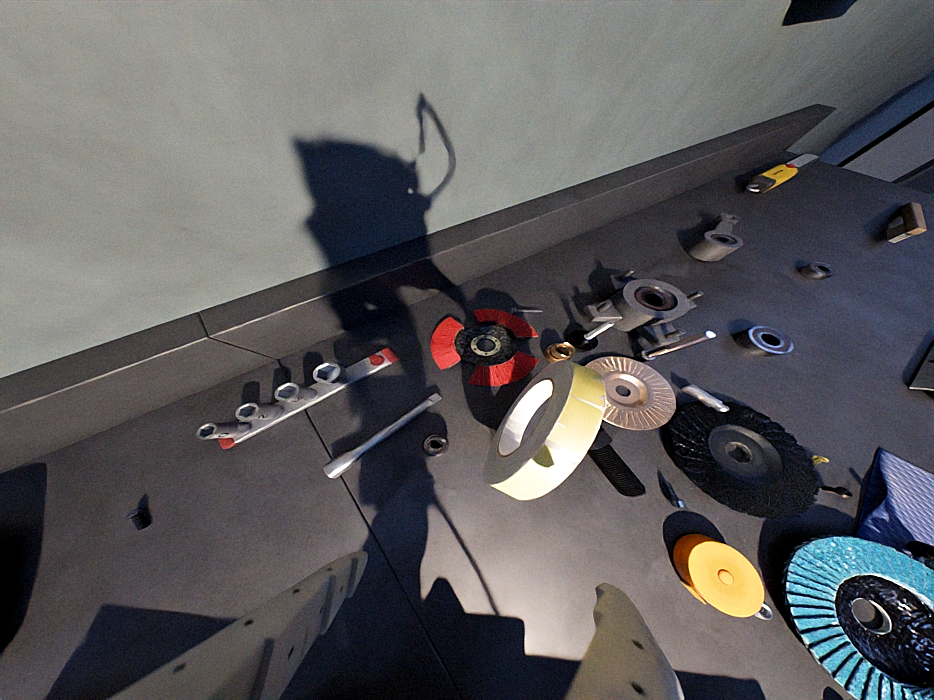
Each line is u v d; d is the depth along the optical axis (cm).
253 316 17.7
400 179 16.9
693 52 19.9
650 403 20.8
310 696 13.1
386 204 18.0
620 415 20.3
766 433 19.3
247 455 19.0
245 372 22.5
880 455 19.4
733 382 22.6
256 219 14.6
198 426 20.1
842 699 13.2
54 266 11.9
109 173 10.3
